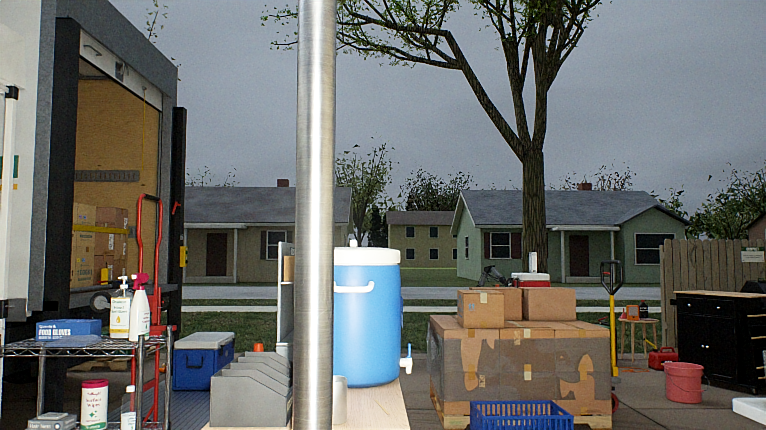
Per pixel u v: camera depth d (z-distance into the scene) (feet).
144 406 15.227
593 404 13.739
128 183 20.293
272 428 4.158
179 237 20.011
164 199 19.997
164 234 19.911
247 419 4.191
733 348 17.816
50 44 12.695
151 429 8.052
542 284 18.801
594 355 13.821
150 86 19.142
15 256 12.356
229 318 37.794
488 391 13.718
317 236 2.948
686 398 16.295
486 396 13.709
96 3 14.636
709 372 18.492
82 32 14.620
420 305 48.140
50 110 12.591
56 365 12.210
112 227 18.563
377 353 5.460
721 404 16.217
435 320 15.643
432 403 16.227
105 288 16.607
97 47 15.424
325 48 3.031
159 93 19.959
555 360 13.804
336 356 5.409
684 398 16.313
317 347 2.909
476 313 14.009
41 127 12.562
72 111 12.786
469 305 14.023
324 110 3.006
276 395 4.207
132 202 20.248
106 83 20.531
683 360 19.334
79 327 7.990
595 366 13.803
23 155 12.512
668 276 24.430
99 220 18.767
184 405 15.341
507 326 14.365
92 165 20.316
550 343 13.824
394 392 5.271
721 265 24.502
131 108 20.483
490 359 13.772
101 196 20.245
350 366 5.388
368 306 5.450
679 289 24.399
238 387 4.206
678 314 19.555
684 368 16.301
